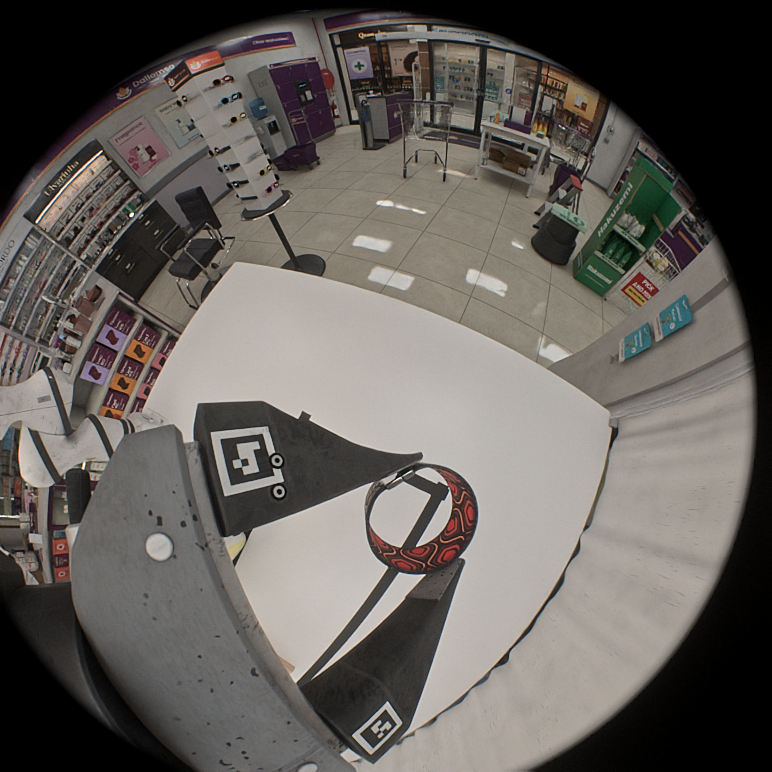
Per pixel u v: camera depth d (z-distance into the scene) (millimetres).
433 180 1817
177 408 536
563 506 333
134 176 1196
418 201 1726
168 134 1073
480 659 277
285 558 404
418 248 1556
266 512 56
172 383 561
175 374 567
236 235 2057
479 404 413
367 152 2259
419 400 435
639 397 340
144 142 911
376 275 1544
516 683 188
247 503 53
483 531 358
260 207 967
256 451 62
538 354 1218
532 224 1476
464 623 313
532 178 1315
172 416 534
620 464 287
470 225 1555
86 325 721
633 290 880
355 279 1564
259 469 60
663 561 94
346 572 381
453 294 1410
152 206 1565
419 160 2006
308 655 338
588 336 1167
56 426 214
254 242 1933
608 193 1433
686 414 140
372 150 2267
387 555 120
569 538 312
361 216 1763
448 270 1464
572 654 141
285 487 62
